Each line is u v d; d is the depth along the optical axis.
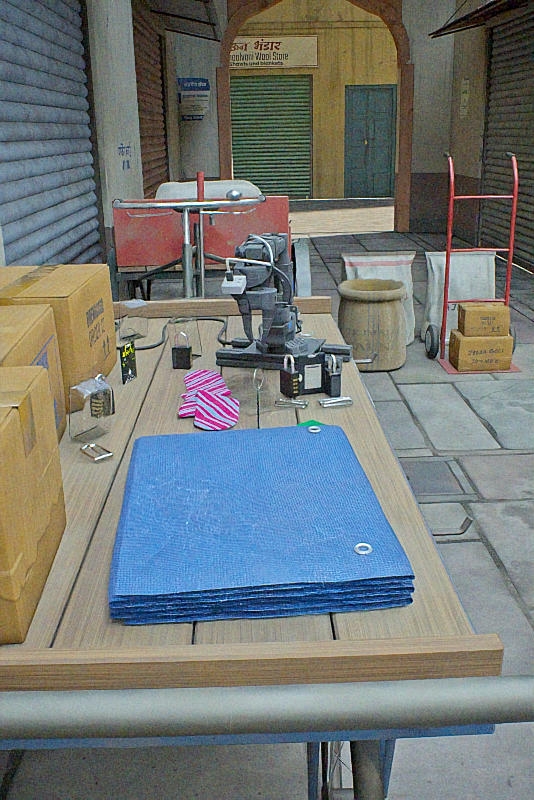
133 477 1.001
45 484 0.866
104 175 4.461
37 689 0.664
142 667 0.658
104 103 4.454
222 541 0.839
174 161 8.627
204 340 1.832
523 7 6.668
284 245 1.452
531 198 6.882
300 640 0.746
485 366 4.120
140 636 0.758
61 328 1.307
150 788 1.542
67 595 0.832
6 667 0.655
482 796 1.498
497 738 1.645
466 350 4.083
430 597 0.810
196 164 9.407
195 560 0.805
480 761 1.585
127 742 0.685
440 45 8.990
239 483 0.978
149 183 6.837
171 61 8.534
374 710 0.464
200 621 0.779
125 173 5.174
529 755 1.595
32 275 1.488
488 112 7.987
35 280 1.435
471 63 8.325
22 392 0.806
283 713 0.464
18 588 0.739
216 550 0.823
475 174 8.362
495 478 2.886
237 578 0.777
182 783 1.553
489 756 1.597
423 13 8.864
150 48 7.233
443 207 9.651
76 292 1.341
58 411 1.235
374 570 0.783
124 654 0.662
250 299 1.337
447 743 1.637
